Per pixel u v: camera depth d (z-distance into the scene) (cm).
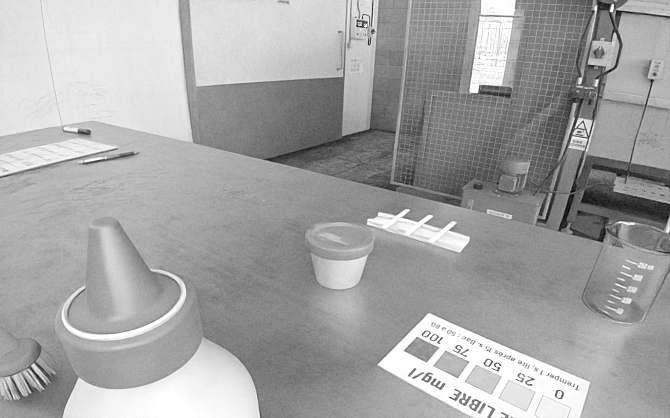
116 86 262.3
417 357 31.7
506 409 26.7
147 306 10.0
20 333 31.7
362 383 29.2
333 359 31.4
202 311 36.6
